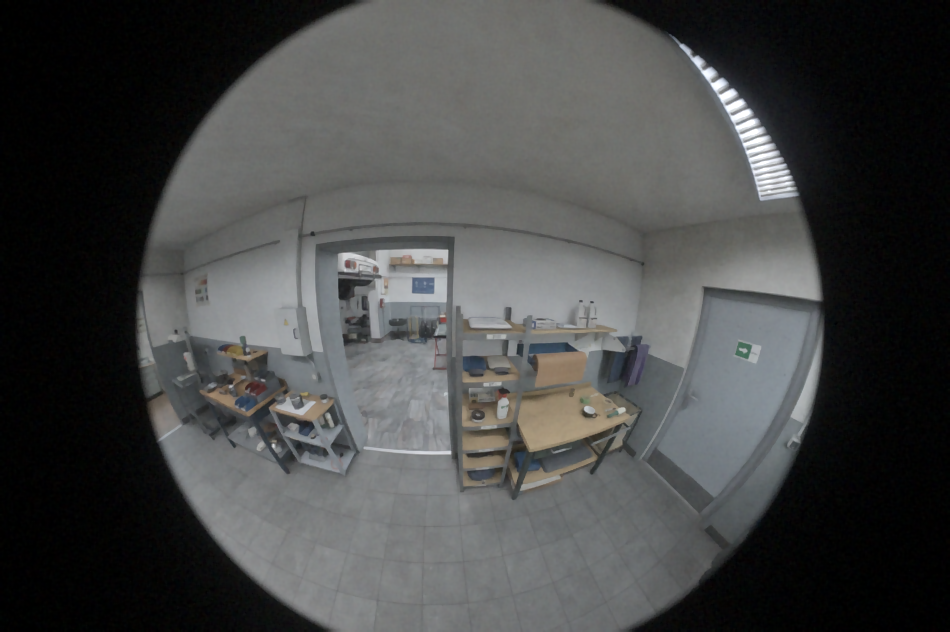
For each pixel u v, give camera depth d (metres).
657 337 1.322
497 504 1.083
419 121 0.494
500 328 0.967
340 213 0.972
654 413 1.224
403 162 0.793
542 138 0.586
